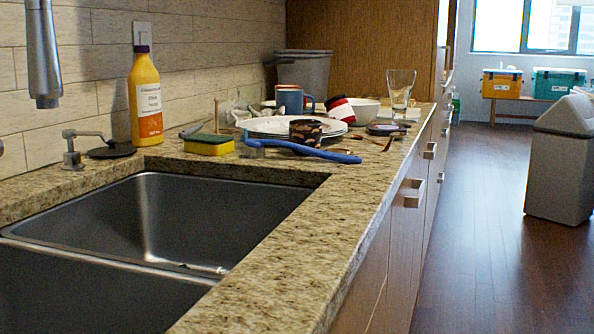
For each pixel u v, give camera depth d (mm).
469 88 7248
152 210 1032
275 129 1229
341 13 2000
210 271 1007
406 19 1930
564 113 2995
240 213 979
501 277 2423
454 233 2991
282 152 1047
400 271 1256
